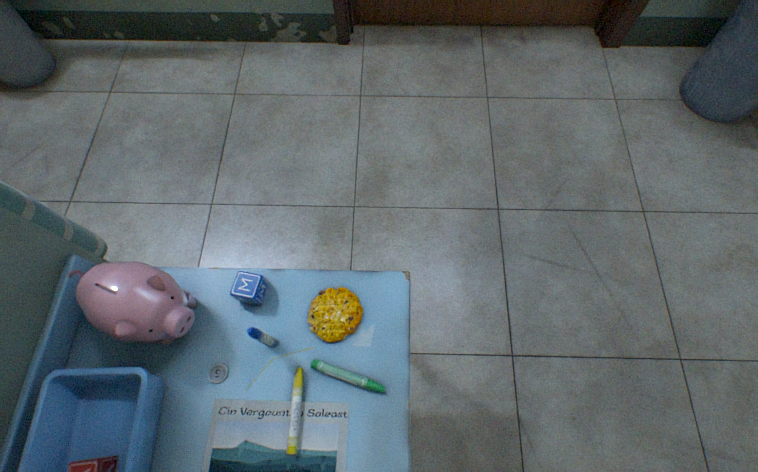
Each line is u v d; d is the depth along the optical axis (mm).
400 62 1325
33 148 1204
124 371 458
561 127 1220
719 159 1172
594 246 1070
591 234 1084
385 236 1086
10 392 461
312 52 1345
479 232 1088
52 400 457
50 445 452
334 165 1174
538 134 1211
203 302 549
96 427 487
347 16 1272
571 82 1288
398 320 538
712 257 1056
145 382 453
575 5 1304
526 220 1101
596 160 1174
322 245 1077
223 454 478
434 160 1178
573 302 1012
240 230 1096
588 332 983
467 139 1206
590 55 1331
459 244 1075
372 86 1287
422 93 1275
